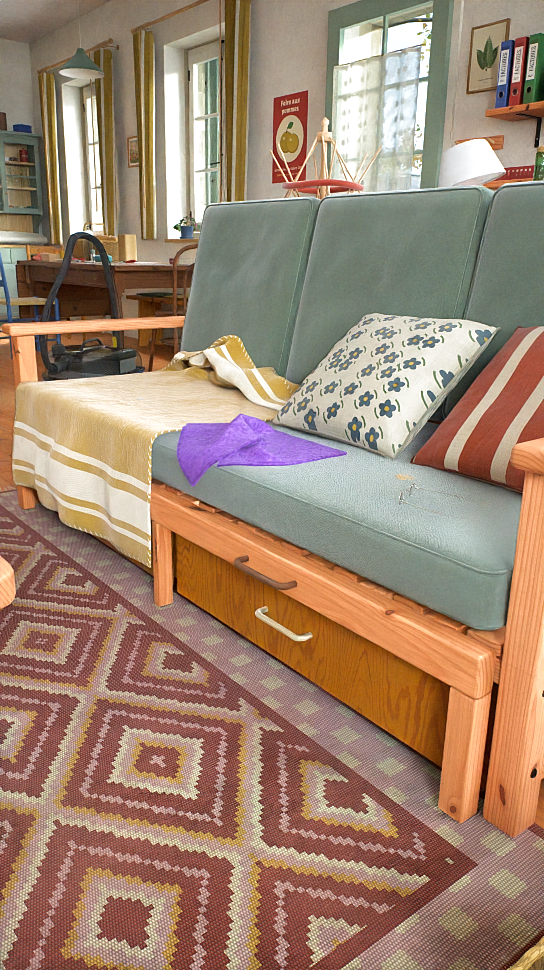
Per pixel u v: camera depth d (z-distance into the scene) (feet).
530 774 3.690
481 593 3.559
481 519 4.142
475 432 4.803
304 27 16.461
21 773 4.155
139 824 3.801
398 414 5.336
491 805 3.827
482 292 5.790
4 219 28.239
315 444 5.665
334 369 5.984
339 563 4.342
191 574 5.888
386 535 4.013
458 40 13.465
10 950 3.108
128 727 4.571
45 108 25.945
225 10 17.599
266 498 4.768
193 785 4.085
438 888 3.448
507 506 4.364
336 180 8.263
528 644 3.477
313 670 4.843
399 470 4.990
